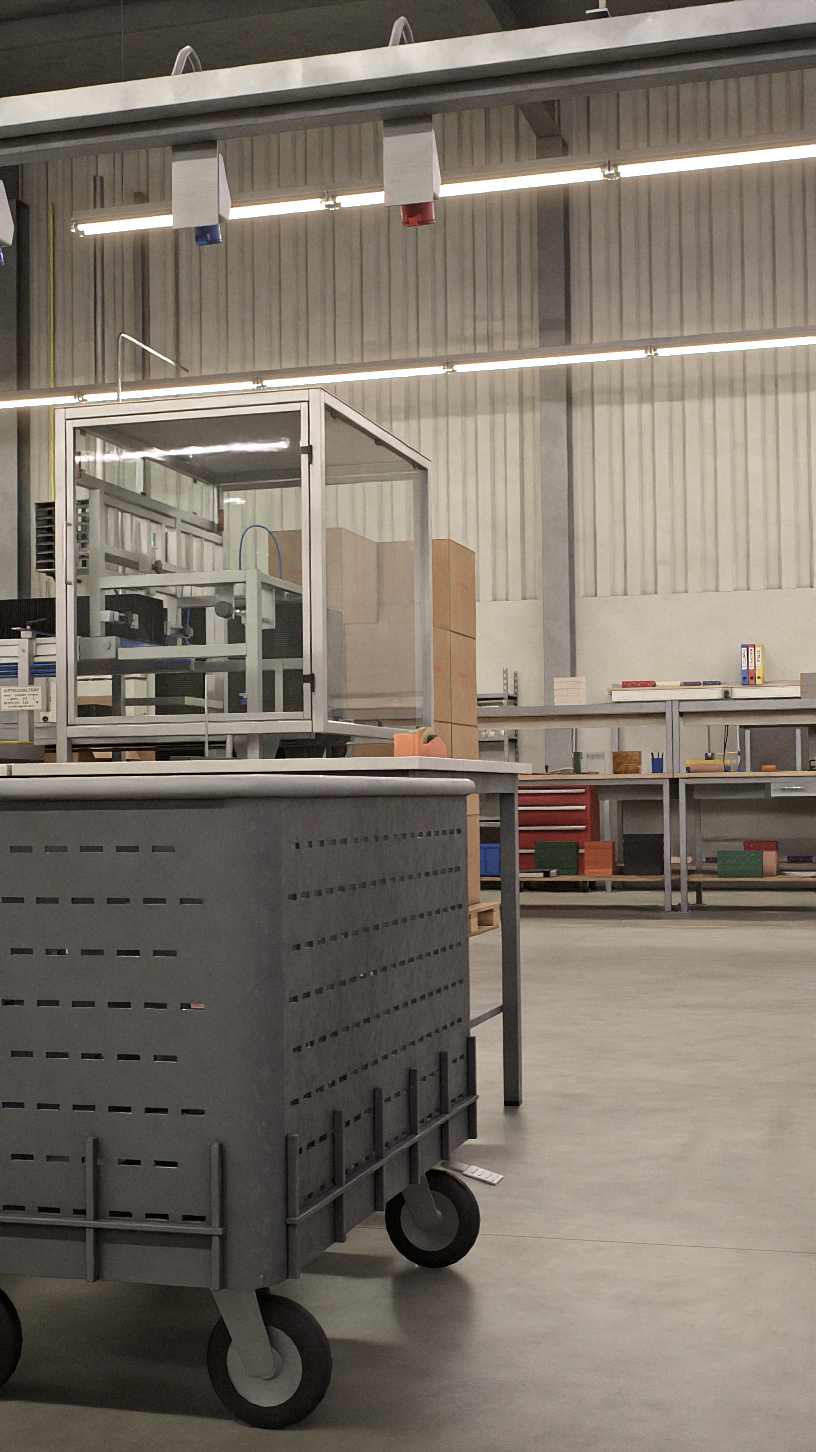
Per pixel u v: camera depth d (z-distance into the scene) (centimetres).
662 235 1464.4
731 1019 604.5
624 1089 464.2
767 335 1273.8
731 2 318.6
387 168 349.2
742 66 325.5
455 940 290.6
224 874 209.1
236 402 582.7
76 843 214.5
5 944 216.7
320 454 574.2
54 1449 211.7
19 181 1633.1
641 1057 520.0
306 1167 218.8
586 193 1486.8
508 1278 284.1
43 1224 212.5
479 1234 312.8
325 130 1552.4
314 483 574.4
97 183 1546.9
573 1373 237.1
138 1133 211.1
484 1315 264.1
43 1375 238.9
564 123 1490.1
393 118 348.5
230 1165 207.9
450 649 987.6
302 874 219.7
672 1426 216.8
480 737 1449.3
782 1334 253.1
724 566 1442.0
